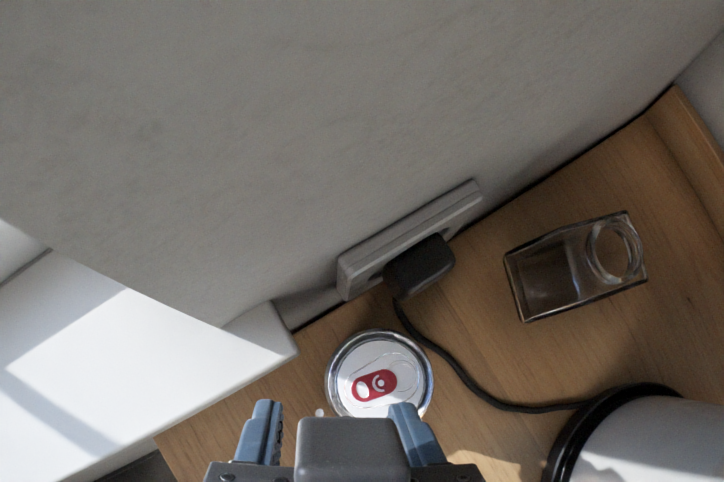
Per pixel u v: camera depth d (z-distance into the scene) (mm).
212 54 67
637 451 275
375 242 243
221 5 59
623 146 455
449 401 380
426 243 268
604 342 399
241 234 142
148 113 70
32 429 212
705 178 424
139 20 52
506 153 254
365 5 77
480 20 103
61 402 219
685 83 408
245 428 163
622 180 444
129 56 57
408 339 247
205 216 117
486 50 121
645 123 466
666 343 401
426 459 146
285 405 372
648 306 410
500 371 388
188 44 62
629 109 398
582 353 395
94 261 100
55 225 78
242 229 139
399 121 133
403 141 150
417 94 123
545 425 377
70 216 80
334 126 114
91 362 227
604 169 446
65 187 72
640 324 405
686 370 395
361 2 76
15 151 56
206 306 188
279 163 115
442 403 379
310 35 77
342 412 238
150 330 234
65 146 63
